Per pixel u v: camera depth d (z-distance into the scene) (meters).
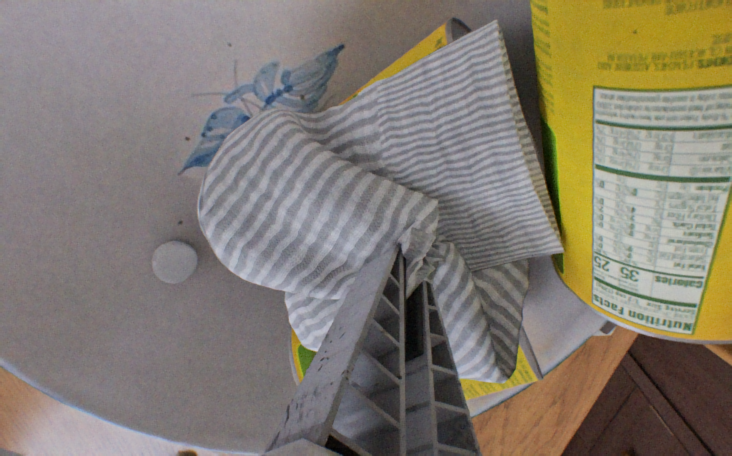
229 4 0.158
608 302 0.123
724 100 0.071
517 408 0.415
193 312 0.233
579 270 0.127
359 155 0.129
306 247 0.128
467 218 0.126
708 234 0.089
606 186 0.097
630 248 0.103
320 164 0.117
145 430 0.217
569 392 0.406
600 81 0.082
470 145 0.111
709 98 0.071
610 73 0.080
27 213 0.170
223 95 0.191
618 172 0.092
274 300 0.252
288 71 0.188
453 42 0.112
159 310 0.222
